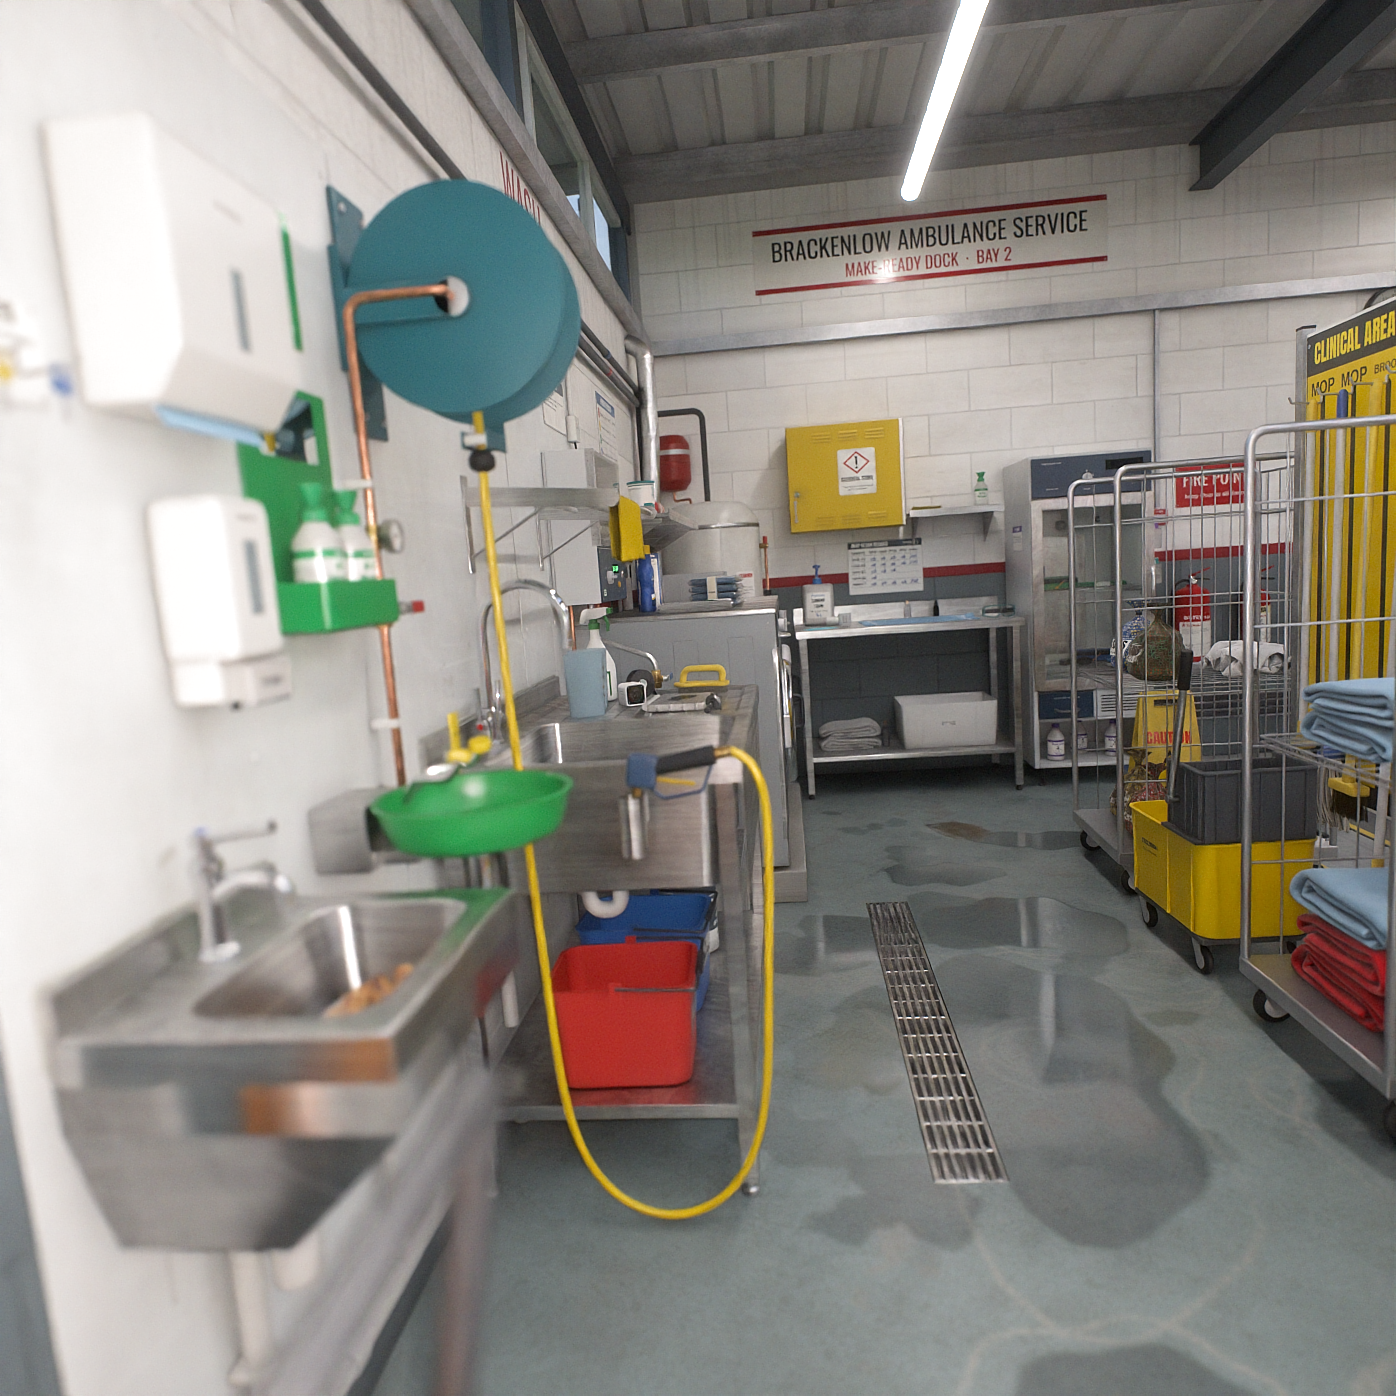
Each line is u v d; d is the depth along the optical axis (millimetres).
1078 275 5145
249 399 1120
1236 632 5330
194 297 991
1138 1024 2470
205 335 1006
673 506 5517
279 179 1419
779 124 4772
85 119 940
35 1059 881
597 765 1791
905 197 4700
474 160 2403
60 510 950
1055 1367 1456
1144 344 5163
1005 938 3076
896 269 5220
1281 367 5117
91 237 955
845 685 5572
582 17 3745
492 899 1204
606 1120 2204
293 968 1138
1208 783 2596
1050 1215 1788
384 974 1232
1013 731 5406
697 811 1828
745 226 5265
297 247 1461
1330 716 2158
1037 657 4868
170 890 1083
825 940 3164
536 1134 2168
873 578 5467
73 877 940
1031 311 5145
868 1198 1871
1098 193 5079
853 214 5205
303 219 1485
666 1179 1974
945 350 5261
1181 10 4034
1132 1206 1796
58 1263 894
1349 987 2113
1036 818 4414
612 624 3474
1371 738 1999
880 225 5196
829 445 5099
